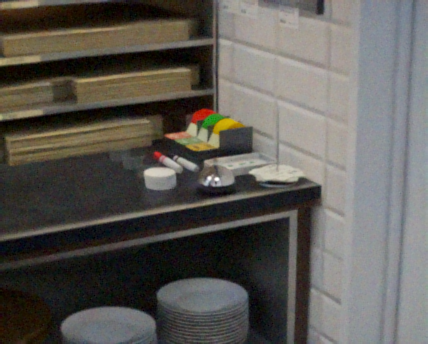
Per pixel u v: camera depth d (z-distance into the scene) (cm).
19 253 195.3
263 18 235.8
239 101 251.1
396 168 214.1
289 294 231.4
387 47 206.5
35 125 249.2
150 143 254.7
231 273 253.7
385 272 221.6
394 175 214.3
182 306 237.2
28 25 248.5
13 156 238.5
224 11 251.2
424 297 215.6
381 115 210.2
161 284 274.4
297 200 221.9
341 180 217.6
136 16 261.2
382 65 207.0
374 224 216.7
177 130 268.9
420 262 215.3
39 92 238.1
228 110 256.5
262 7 235.5
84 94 242.6
